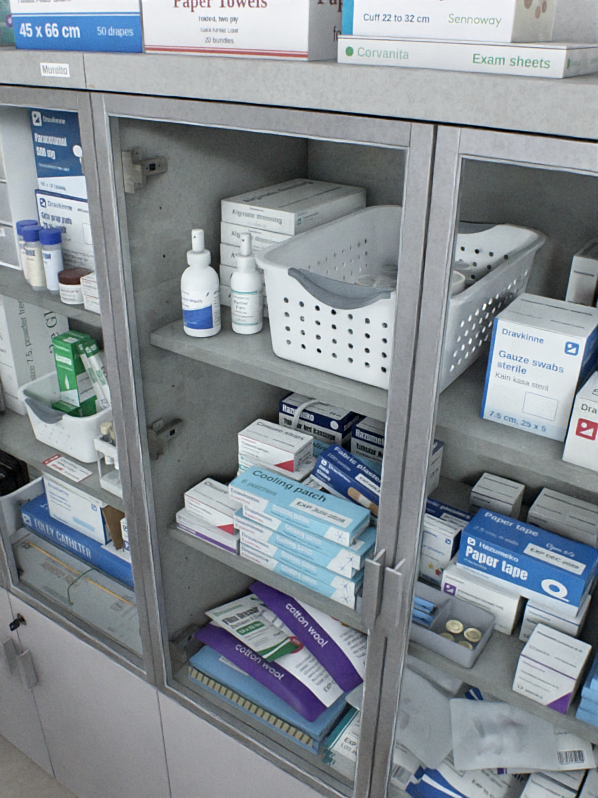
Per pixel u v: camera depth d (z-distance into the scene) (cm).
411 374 71.6
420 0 60.1
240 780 123.4
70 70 81.1
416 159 62.5
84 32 82.4
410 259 66.6
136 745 142.1
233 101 70.6
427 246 65.2
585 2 88.2
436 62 61.0
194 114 74.2
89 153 85.1
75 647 140.1
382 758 98.1
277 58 69.3
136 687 131.8
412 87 59.8
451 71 59.6
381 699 93.3
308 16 65.9
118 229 87.6
